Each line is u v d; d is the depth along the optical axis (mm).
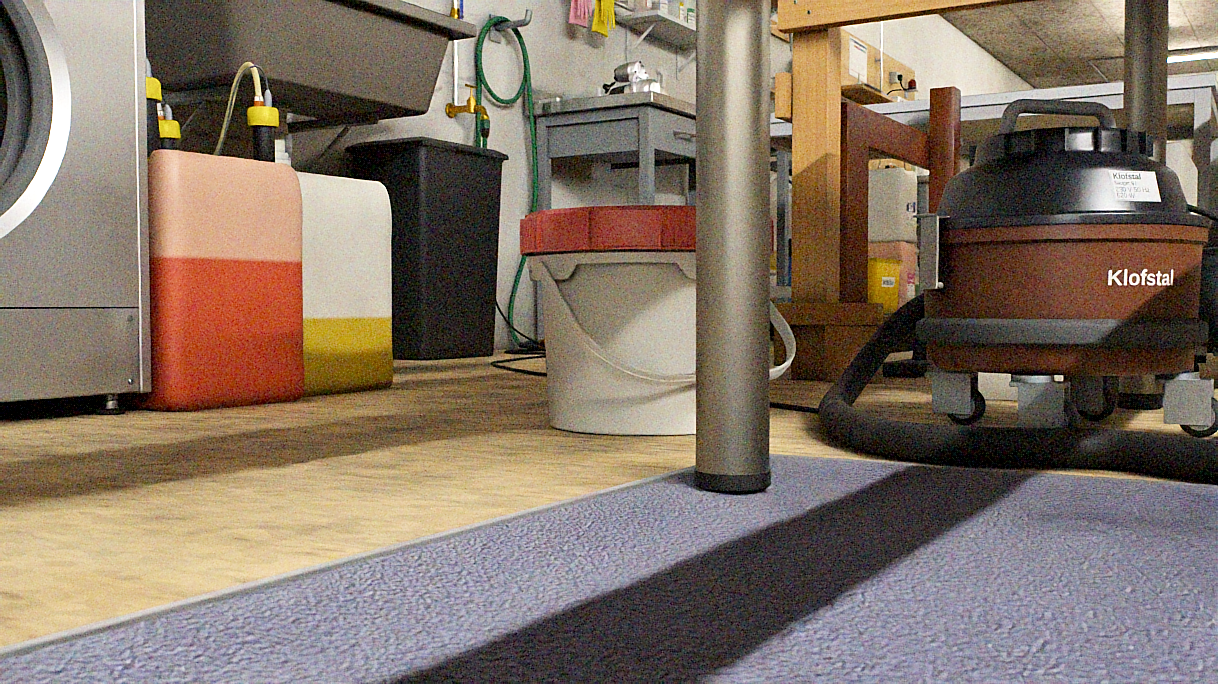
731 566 663
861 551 703
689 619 551
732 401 904
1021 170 1326
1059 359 1293
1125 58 1713
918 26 8212
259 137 2006
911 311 1739
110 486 997
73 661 473
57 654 482
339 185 2032
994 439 1087
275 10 2525
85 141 1581
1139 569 654
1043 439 1085
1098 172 1296
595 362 1379
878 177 6144
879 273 5702
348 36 2720
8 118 1565
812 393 2029
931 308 1426
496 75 4015
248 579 657
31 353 1521
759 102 900
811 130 2360
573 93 4432
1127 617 554
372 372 2106
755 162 900
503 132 4056
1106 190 1290
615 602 583
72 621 570
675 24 4747
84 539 771
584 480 1027
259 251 1801
